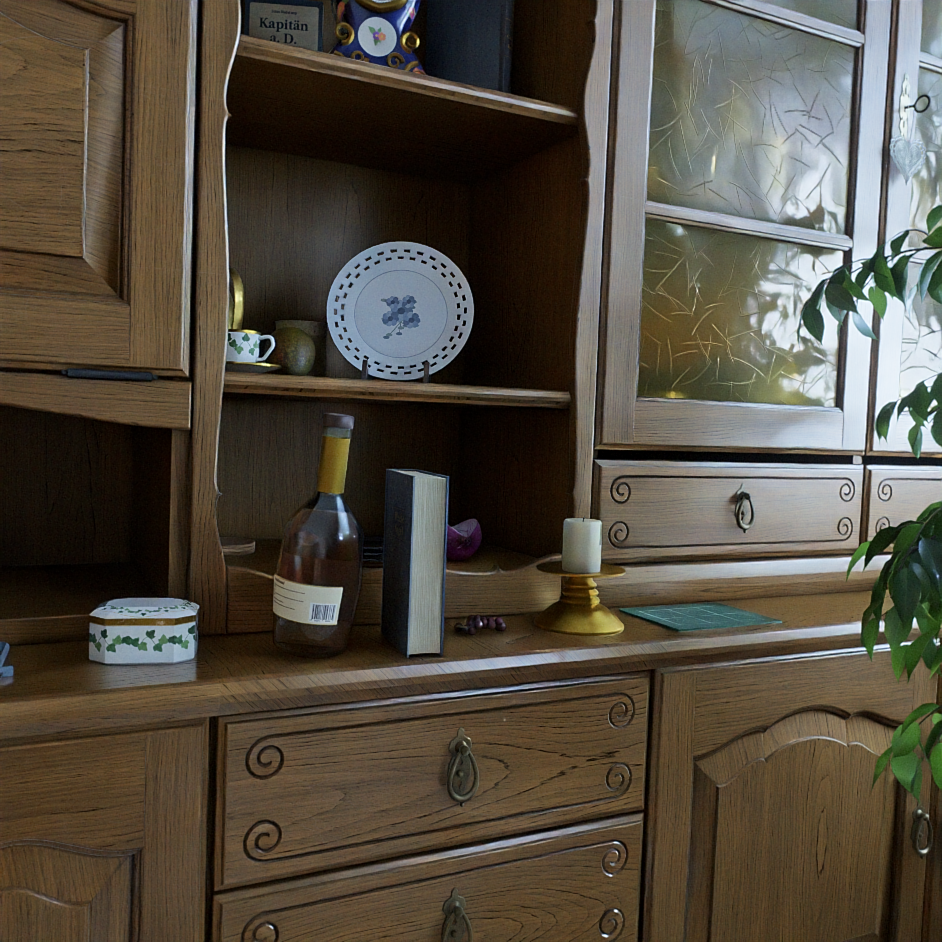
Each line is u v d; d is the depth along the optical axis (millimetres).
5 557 1317
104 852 881
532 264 1415
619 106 1276
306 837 968
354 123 1297
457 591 1212
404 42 1234
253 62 1086
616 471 1311
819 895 1323
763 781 1259
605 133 1271
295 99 1208
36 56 953
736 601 1421
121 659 937
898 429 1568
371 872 1008
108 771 875
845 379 1505
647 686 1159
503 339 1495
